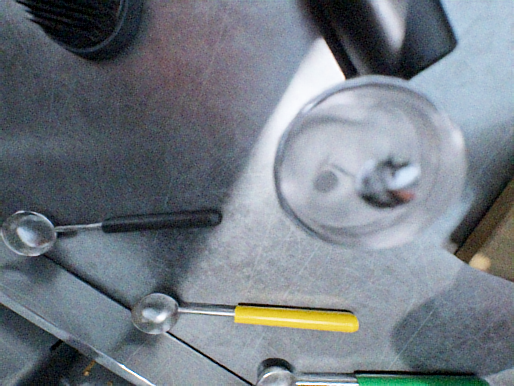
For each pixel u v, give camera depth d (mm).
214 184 165
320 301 180
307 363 200
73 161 177
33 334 176
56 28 131
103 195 182
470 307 163
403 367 186
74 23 125
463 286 159
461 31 120
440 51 94
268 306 189
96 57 147
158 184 172
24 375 158
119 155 170
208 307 199
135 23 139
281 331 194
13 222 185
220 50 140
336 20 110
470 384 170
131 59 149
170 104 153
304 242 168
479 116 129
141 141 164
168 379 180
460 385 170
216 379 201
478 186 140
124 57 149
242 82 143
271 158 154
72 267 209
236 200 166
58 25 137
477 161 136
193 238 181
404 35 94
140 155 167
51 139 174
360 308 176
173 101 153
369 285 170
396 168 64
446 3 118
